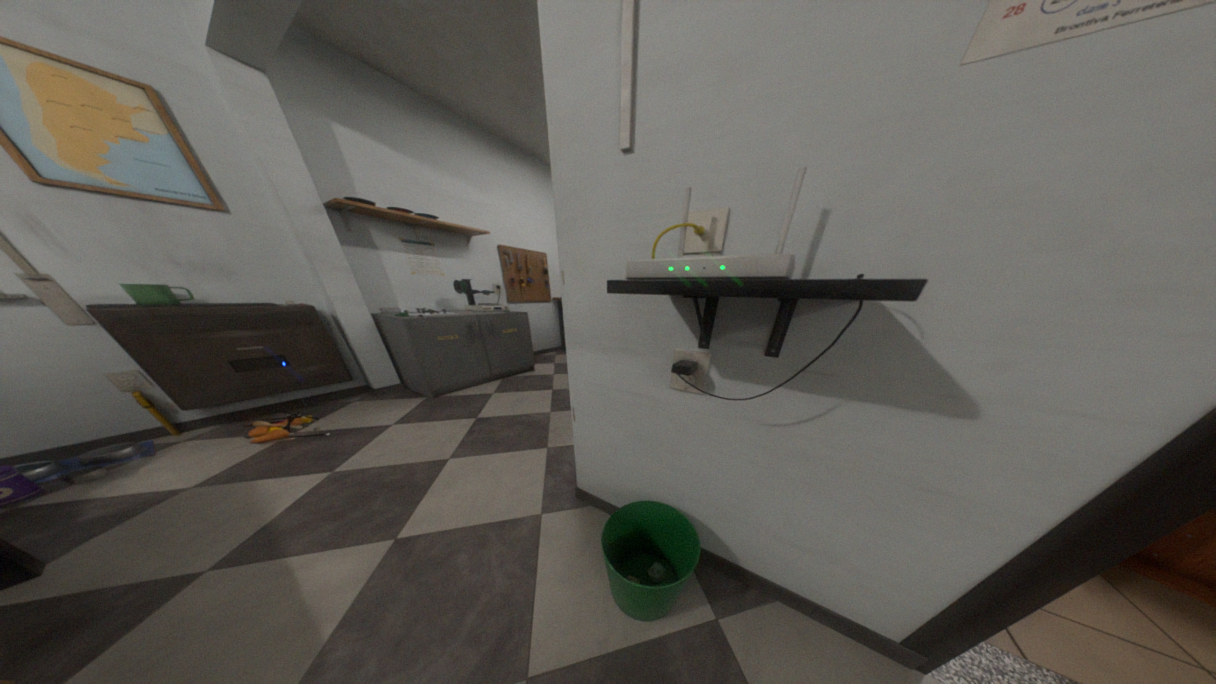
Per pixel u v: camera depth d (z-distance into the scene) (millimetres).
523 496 988
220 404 1419
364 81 1521
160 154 1117
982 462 368
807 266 380
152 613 611
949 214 298
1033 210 270
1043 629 625
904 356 365
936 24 257
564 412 1688
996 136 264
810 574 592
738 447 556
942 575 453
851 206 334
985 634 453
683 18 343
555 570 728
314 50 1358
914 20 262
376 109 1588
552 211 2815
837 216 344
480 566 733
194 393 1256
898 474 426
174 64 1095
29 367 1031
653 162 426
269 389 1441
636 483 780
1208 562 711
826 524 524
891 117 292
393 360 1934
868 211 328
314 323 1512
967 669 554
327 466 1123
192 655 543
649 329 551
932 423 379
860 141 309
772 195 368
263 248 1396
